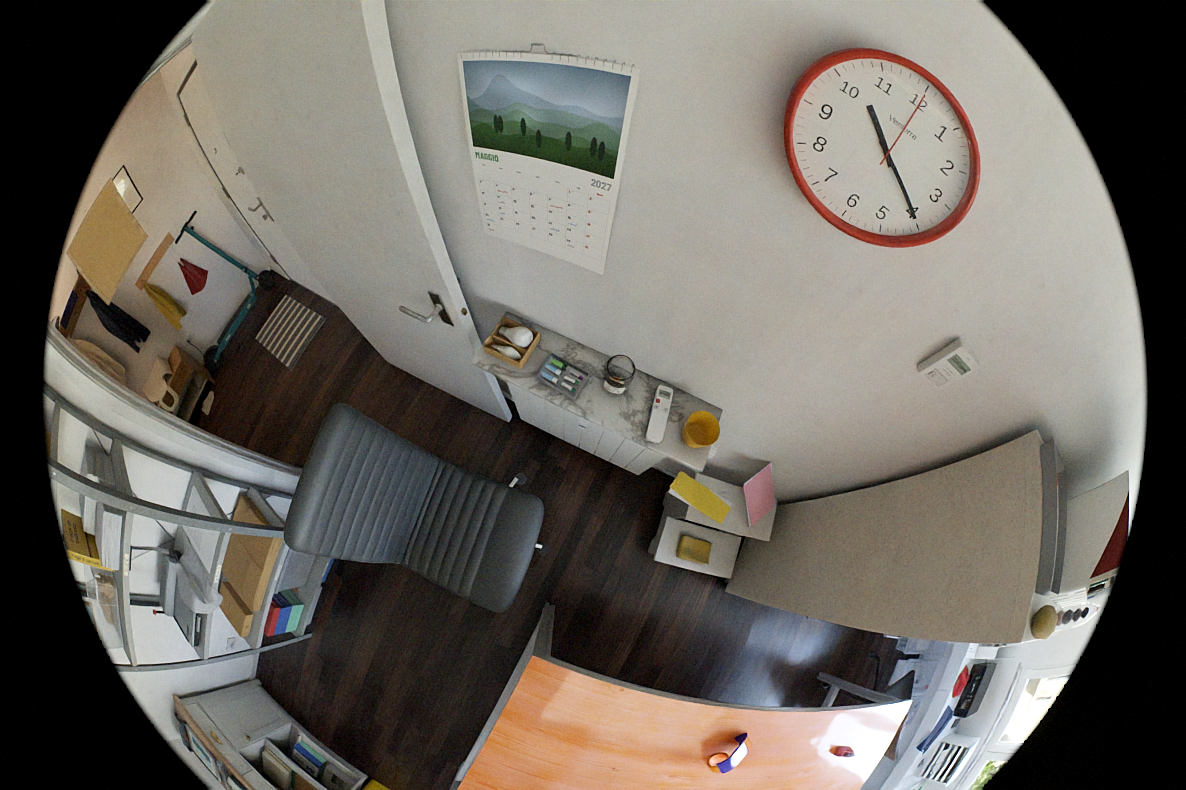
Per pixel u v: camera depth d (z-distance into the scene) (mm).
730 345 698
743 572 1365
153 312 892
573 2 216
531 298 885
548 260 718
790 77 219
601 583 1521
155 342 987
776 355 650
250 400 1623
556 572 1523
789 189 352
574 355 962
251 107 270
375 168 440
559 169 477
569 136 413
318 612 1227
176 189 672
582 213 547
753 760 587
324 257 861
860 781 416
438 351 1214
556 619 1430
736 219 438
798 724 642
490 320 1109
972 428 443
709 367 804
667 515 1527
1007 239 167
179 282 1094
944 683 660
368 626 1266
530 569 1516
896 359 471
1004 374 301
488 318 1103
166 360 1131
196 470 645
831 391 648
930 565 468
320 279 1069
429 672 1223
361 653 1188
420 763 929
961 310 305
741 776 556
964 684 533
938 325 358
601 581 1525
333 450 697
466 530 1056
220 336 1604
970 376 370
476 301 1031
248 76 183
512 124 419
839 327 500
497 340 937
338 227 661
